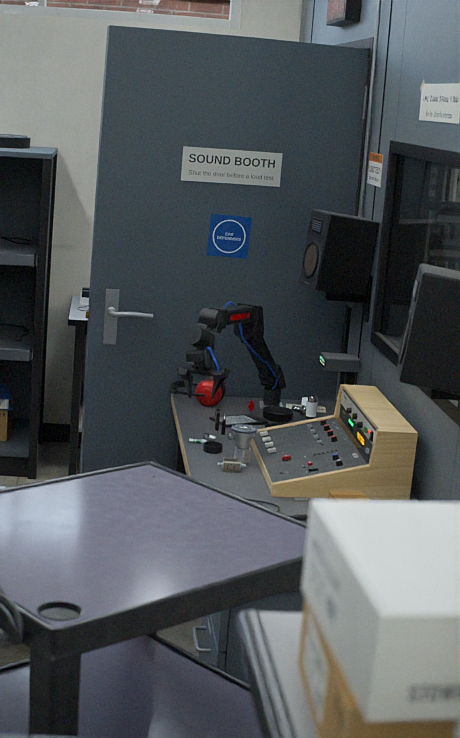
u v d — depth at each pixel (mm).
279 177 4254
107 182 4133
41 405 6100
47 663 1658
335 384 4479
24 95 5805
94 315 4230
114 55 4037
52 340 6092
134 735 2116
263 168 4235
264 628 1019
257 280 4325
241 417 4017
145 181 4160
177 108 4125
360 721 739
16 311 6008
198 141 4167
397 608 712
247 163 4219
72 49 5780
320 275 3968
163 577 1890
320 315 4405
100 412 4314
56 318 6069
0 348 5441
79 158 5904
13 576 1838
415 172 3867
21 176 5861
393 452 3260
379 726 740
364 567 775
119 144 4112
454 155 3139
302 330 4404
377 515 879
